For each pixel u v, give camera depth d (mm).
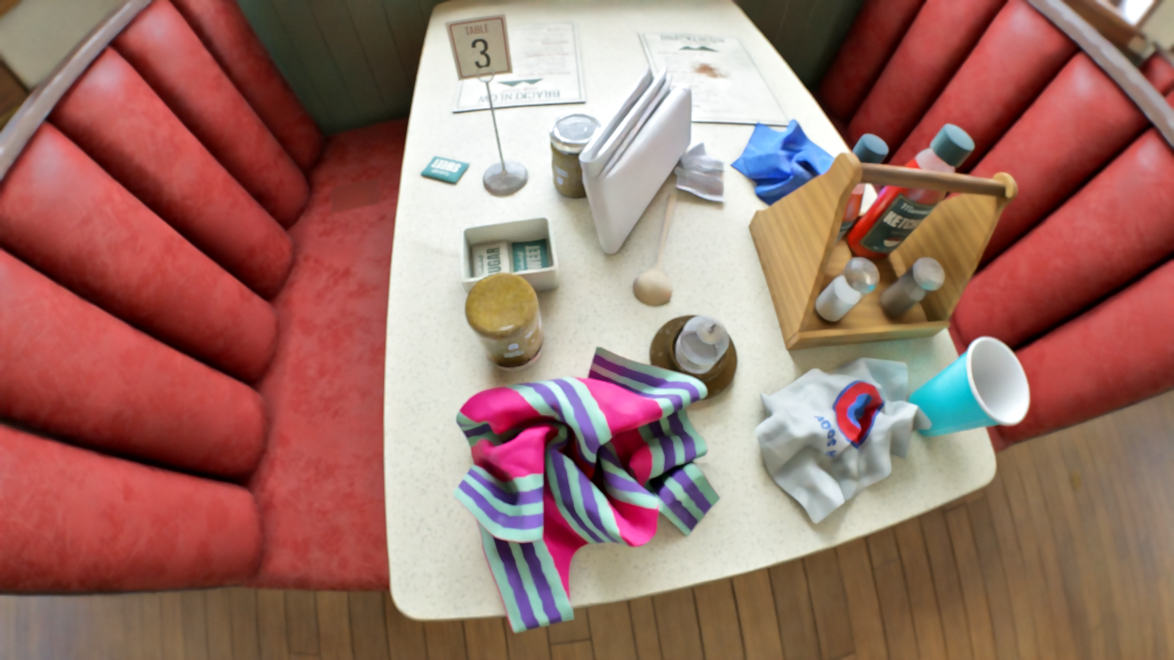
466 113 609
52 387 299
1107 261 429
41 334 288
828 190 333
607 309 464
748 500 379
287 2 721
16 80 515
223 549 510
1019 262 605
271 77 765
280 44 809
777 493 381
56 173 305
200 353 590
